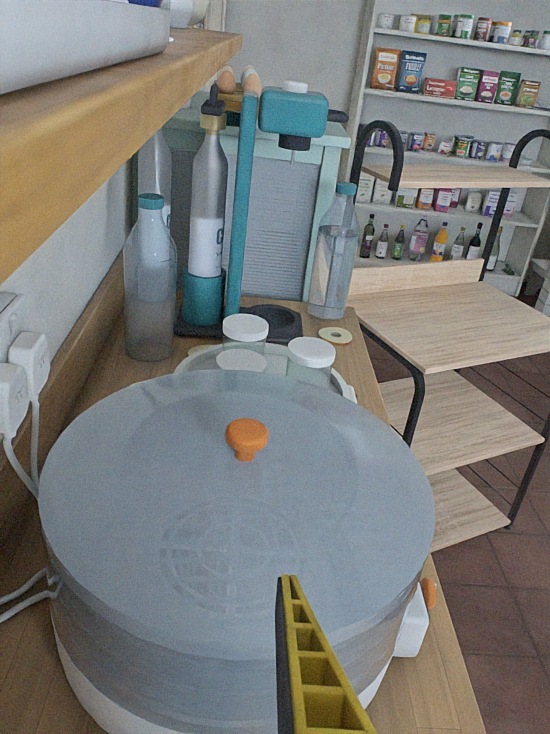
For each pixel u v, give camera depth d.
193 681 0.445
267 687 0.447
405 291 1.840
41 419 0.725
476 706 0.538
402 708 0.528
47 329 0.780
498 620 1.701
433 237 4.131
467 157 3.662
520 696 1.505
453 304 1.791
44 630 0.555
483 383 2.909
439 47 3.555
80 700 0.479
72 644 0.468
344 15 3.467
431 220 4.072
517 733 1.421
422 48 3.557
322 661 0.116
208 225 1.020
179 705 0.428
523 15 3.479
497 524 1.982
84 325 0.898
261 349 0.935
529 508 2.139
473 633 1.654
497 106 3.426
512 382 2.951
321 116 0.923
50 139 0.108
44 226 0.109
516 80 3.451
